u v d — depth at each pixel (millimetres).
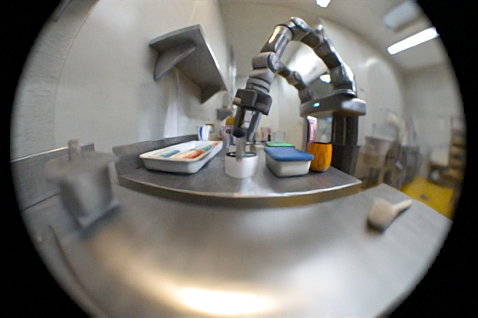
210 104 1311
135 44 221
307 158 247
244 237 83
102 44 98
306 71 1990
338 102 369
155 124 442
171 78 515
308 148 291
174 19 360
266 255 63
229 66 2530
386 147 664
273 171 287
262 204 189
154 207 109
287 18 1250
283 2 886
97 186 61
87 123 133
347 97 348
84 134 126
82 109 110
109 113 206
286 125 3561
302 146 2485
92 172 57
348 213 85
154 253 51
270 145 424
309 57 1737
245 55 2793
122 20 109
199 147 430
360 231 53
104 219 57
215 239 80
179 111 649
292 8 960
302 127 2475
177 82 582
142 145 302
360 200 97
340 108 368
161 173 264
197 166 280
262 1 943
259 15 1292
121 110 252
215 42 1242
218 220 105
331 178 225
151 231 73
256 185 226
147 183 201
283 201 187
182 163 257
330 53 303
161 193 199
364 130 1195
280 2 900
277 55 253
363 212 75
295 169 257
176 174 268
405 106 924
